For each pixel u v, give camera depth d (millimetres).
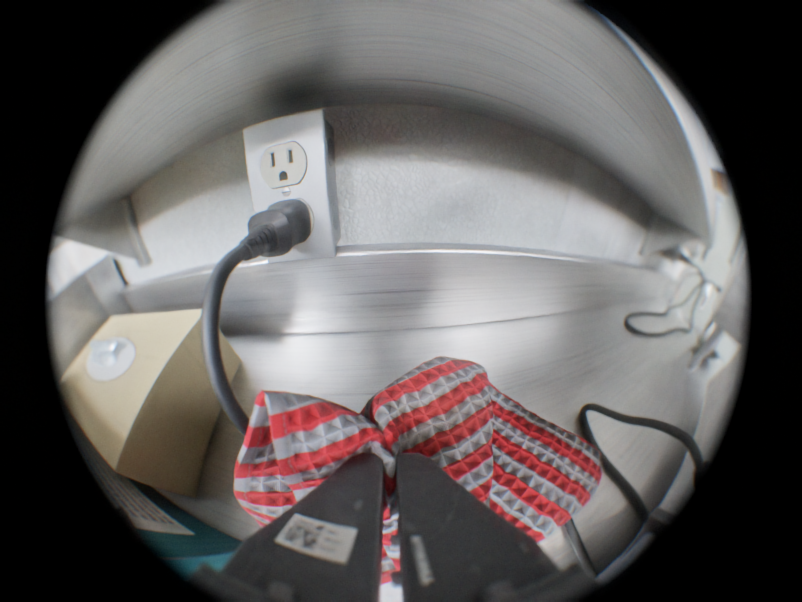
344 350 178
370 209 156
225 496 56
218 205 126
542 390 135
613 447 72
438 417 95
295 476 53
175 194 102
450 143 126
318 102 86
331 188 120
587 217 167
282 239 86
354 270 155
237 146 99
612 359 147
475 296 185
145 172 59
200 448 72
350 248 150
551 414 115
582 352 163
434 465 62
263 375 146
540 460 74
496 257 160
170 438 51
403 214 162
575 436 77
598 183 138
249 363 155
